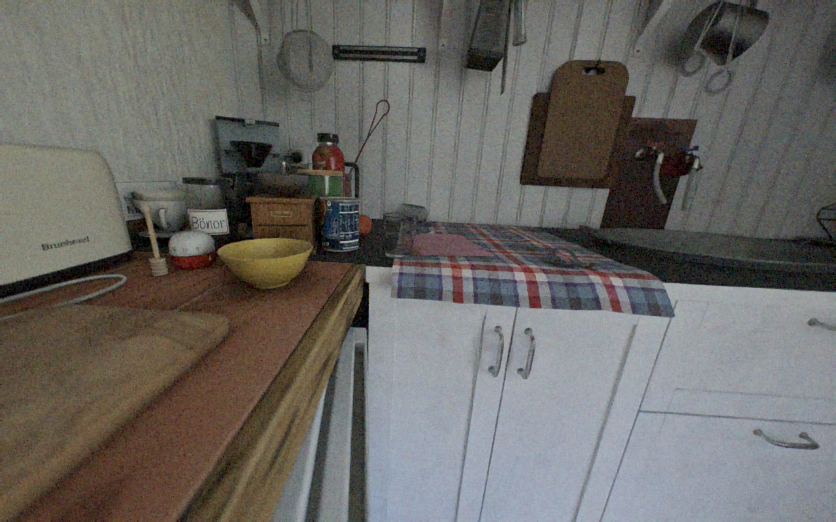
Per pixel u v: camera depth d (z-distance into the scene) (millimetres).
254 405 212
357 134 1054
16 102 484
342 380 426
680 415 625
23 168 358
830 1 883
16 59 481
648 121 994
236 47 997
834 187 1029
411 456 704
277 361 261
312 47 895
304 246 472
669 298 509
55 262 393
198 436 185
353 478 319
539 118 995
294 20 963
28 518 138
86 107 588
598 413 643
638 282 525
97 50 602
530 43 951
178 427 190
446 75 987
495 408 643
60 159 396
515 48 956
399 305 583
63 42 544
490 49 787
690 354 592
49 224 385
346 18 954
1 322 274
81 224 422
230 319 329
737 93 962
